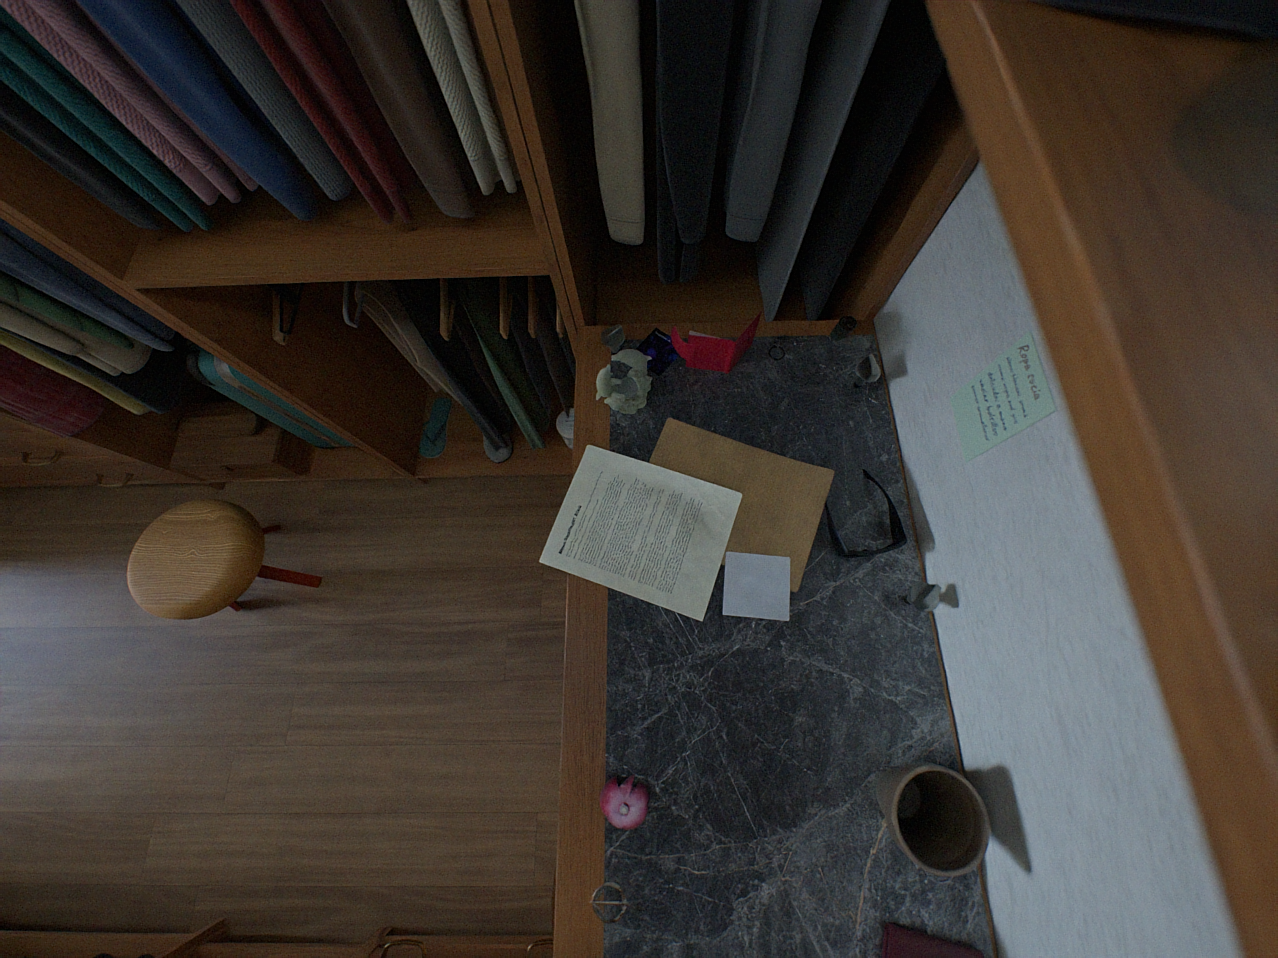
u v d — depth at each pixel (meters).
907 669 0.673
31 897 1.343
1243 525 0.129
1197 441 0.137
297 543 1.672
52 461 1.365
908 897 0.587
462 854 1.365
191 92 0.536
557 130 0.642
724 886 0.594
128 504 1.731
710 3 0.462
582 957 0.574
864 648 0.683
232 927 1.316
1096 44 0.196
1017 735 0.537
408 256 0.743
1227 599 0.123
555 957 0.575
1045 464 0.492
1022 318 0.518
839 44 0.540
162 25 0.473
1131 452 0.144
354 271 0.735
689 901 0.590
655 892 0.594
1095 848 0.440
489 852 1.366
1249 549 0.127
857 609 0.700
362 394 1.358
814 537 0.736
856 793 0.625
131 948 1.224
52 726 1.491
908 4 0.545
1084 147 0.176
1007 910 0.555
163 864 1.367
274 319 1.012
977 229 0.586
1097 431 0.155
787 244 0.794
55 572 1.653
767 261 0.916
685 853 0.606
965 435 0.617
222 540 1.315
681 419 0.805
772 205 0.864
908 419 0.759
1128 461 0.145
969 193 0.599
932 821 0.587
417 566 1.639
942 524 0.674
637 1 0.473
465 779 1.427
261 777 1.437
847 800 0.622
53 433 1.228
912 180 0.693
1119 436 0.148
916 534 0.737
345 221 0.769
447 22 0.477
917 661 0.676
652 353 0.848
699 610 0.703
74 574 1.649
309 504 1.719
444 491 1.726
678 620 0.700
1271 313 0.151
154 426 1.502
